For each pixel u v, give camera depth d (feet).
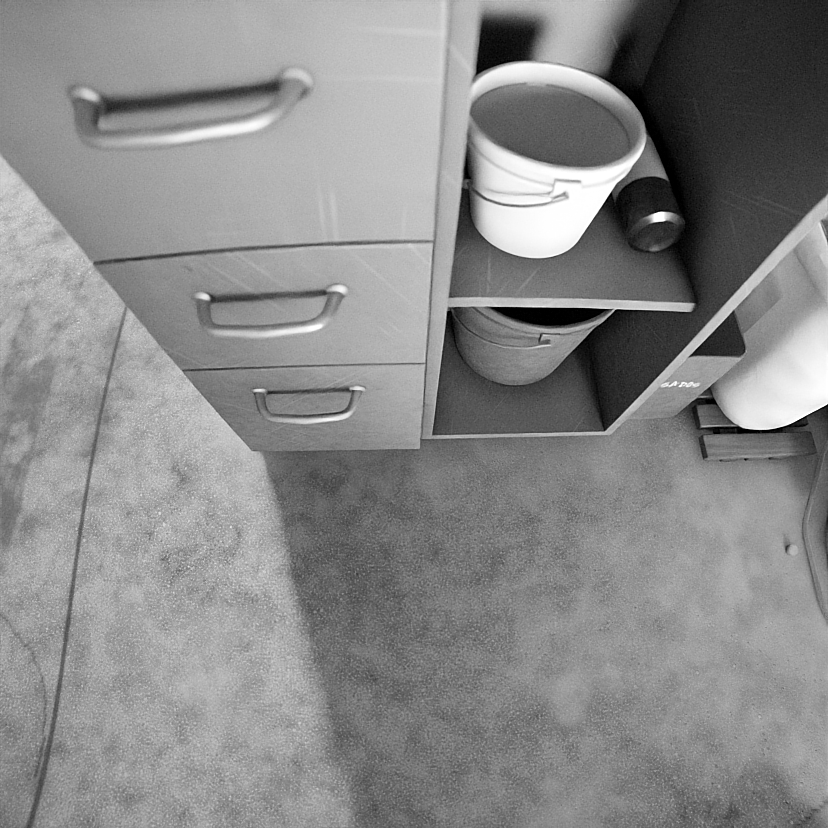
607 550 2.991
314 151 0.992
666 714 2.625
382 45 0.774
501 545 3.003
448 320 3.117
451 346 3.050
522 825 2.414
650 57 1.940
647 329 2.274
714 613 2.838
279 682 2.693
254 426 2.469
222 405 2.217
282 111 0.793
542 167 1.369
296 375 1.969
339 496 3.103
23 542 2.937
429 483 3.140
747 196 1.456
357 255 1.321
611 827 2.405
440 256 1.431
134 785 2.447
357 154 1.005
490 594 2.897
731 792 2.462
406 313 1.591
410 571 2.943
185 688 2.657
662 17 1.786
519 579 2.929
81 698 2.606
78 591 2.837
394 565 2.955
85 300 3.640
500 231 1.768
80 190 1.020
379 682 2.707
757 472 3.177
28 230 3.934
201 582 2.891
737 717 2.608
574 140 1.790
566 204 1.530
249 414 2.326
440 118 0.929
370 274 1.400
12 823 2.376
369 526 3.038
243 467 3.160
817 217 1.219
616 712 2.637
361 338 1.726
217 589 2.879
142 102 0.838
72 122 0.861
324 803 2.450
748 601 2.860
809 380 2.437
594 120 1.674
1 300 3.651
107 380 3.379
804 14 1.200
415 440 2.716
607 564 2.960
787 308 2.390
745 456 3.075
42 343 3.496
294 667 2.727
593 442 3.248
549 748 2.570
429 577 2.931
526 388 2.955
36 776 2.451
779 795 2.458
